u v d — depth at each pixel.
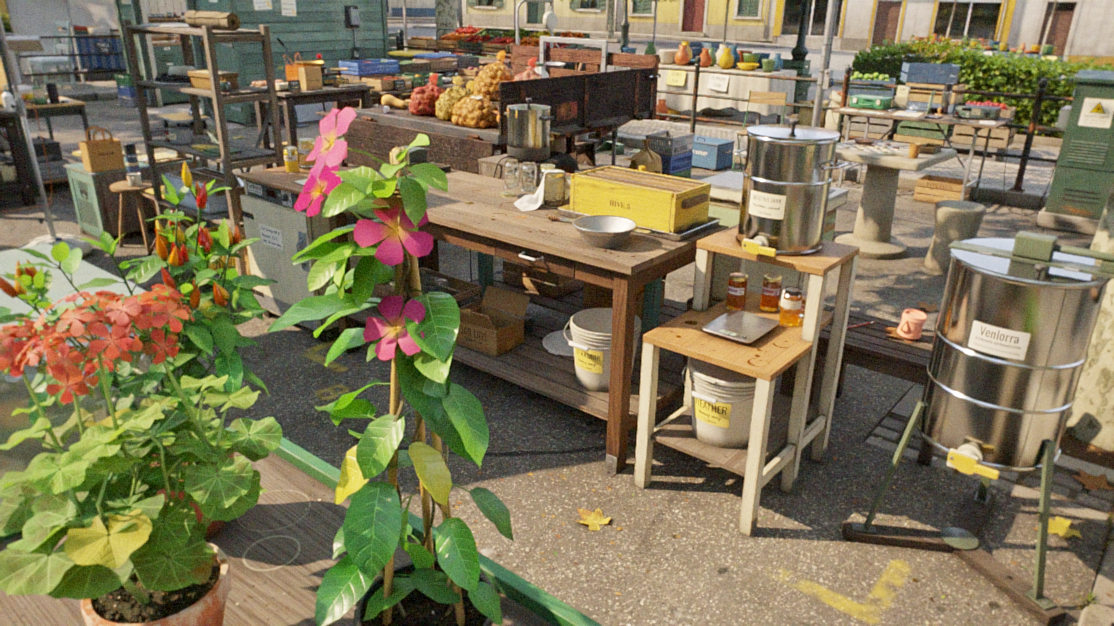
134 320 0.602
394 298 0.616
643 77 6.601
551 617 0.894
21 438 0.694
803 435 2.970
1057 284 2.141
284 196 3.972
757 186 2.731
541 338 3.750
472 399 0.634
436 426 0.623
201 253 0.896
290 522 1.060
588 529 2.762
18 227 6.032
